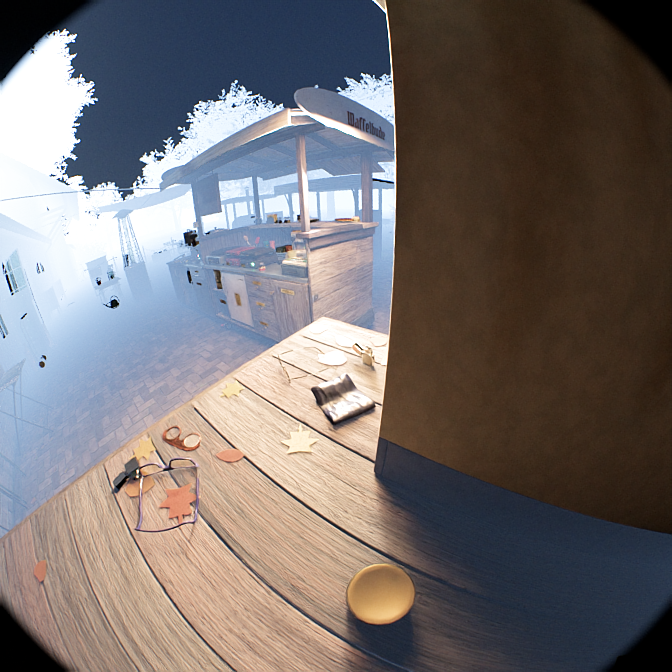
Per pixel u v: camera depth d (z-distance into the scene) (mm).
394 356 278
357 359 741
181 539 292
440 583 239
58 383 2104
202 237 2568
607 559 159
